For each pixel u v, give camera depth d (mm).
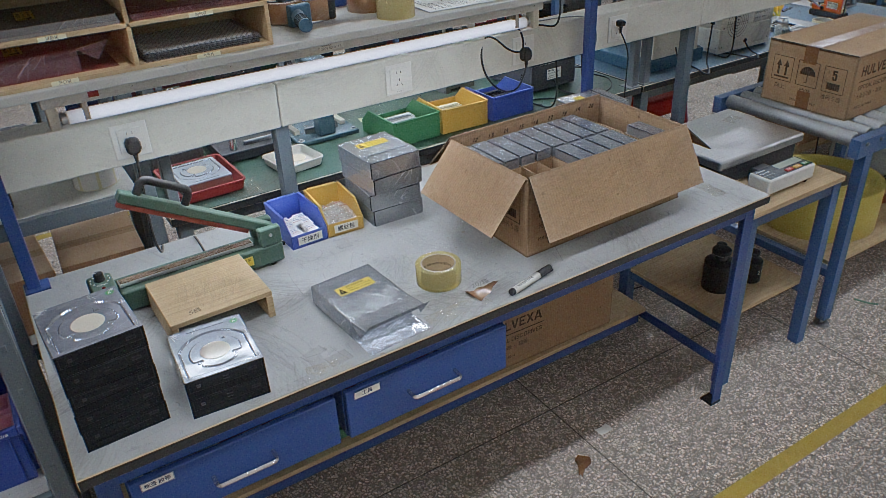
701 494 2121
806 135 3746
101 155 1805
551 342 2419
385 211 1996
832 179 2354
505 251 1858
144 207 1636
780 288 2557
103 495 1332
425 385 1647
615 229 1930
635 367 2611
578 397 2491
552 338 2413
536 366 2408
